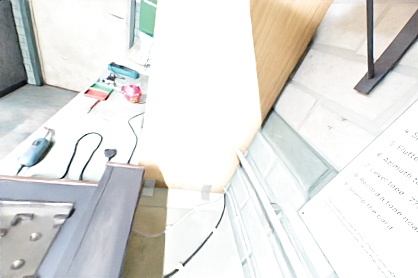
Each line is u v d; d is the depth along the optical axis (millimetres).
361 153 272
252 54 392
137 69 1449
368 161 262
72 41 2199
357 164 274
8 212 353
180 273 431
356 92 300
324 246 299
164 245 466
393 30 270
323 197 312
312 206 328
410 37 243
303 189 359
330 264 292
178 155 527
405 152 230
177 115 450
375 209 247
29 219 350
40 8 2012
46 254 308
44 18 2060
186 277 429
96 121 773
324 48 378
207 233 527
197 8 335
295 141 393
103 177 365
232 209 600
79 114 775
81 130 703
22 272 296
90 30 2159
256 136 541
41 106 2062
